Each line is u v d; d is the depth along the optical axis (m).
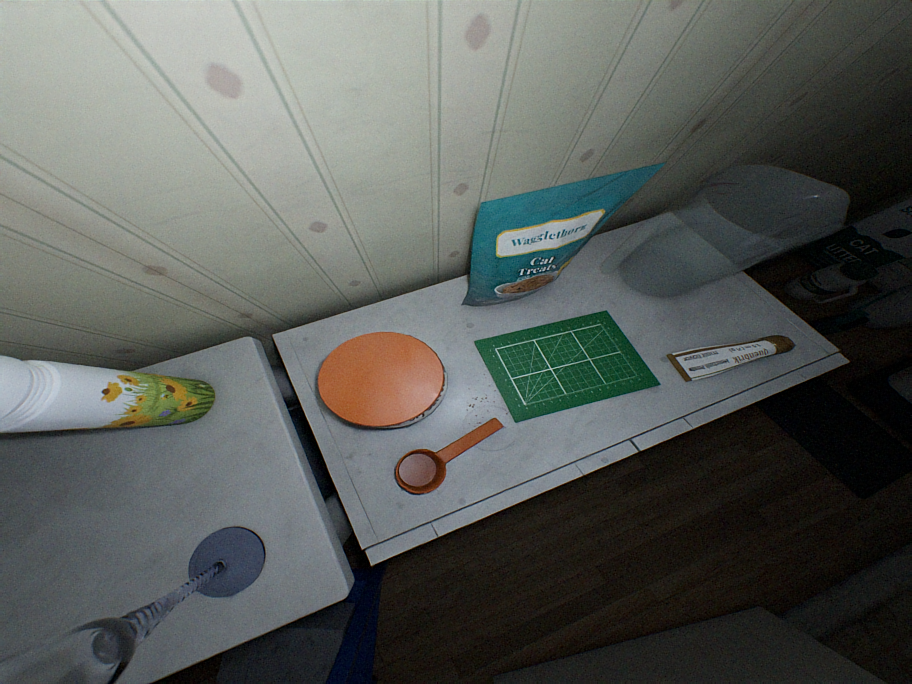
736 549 0.901
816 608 0.840
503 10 0.143
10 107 0.117
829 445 1.005
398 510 0.289
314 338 0.362
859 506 0.944
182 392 0.275
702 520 0.931
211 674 0.796
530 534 0.919
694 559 0.891
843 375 1.114
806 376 0.342
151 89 0.127
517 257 0.263
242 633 0.238
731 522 0.929
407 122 0.180
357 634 0.565
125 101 0.127
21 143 0.128
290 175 0.186
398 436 0.316
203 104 0.138
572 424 0.320
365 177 0.208
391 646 0.817
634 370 0.340
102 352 0.298
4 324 0.220
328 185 0.203
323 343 0.360
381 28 0.134
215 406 0.311
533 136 0.225
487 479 0.299
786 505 0.946
